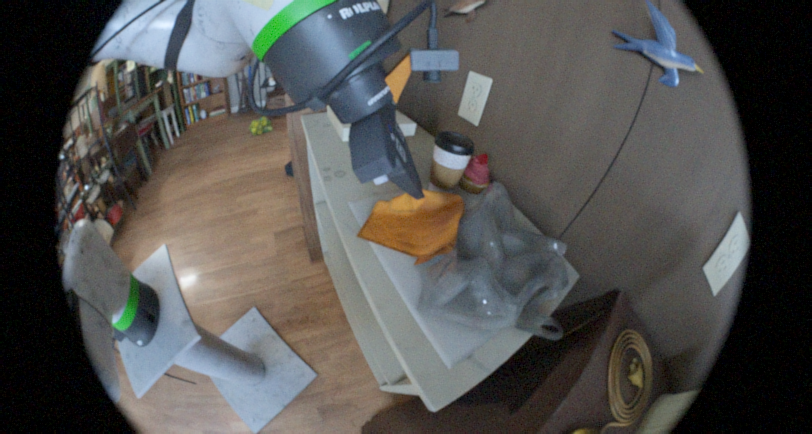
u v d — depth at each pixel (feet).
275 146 6.314
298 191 2.631
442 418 0.942
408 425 1.073
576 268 0.992
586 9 0.471
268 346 2.310
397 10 1.844
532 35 0.845
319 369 2.311
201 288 2.567
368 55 0.313
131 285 0.455
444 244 0.786
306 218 2.998
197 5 0.180
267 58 0.339
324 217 2.501
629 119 0.560
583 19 0.526
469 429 0.607
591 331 0.701
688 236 0.329
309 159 2.202
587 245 0.917
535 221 1.231
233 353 1.473
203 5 0.184
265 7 0.226
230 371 1.298
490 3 0.956
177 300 0.776
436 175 1.120
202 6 0.186
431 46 0.427
